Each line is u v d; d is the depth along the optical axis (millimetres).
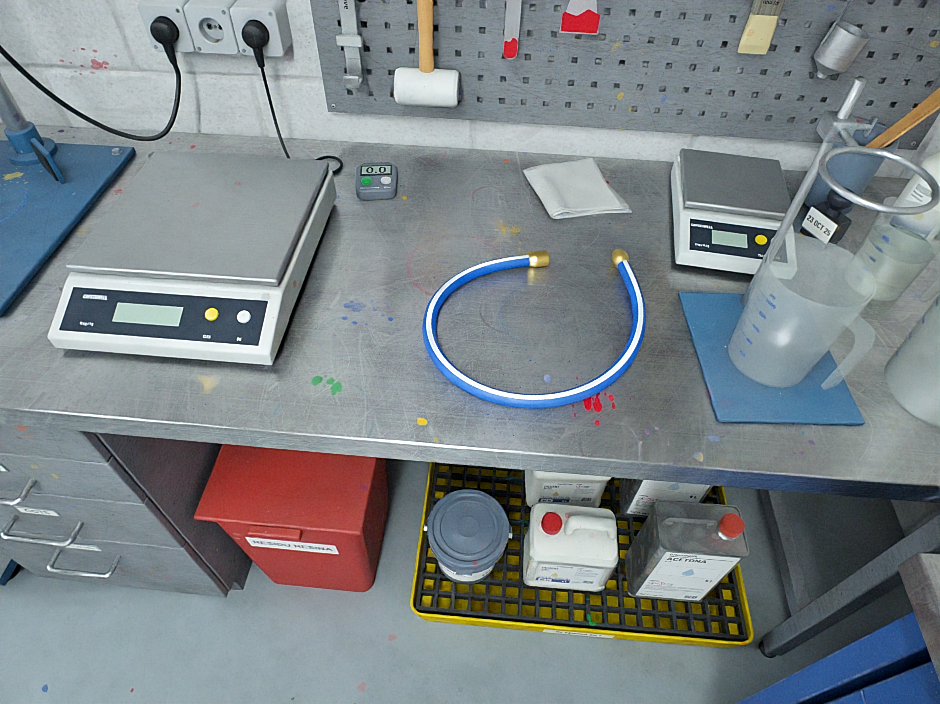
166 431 710
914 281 877
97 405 708
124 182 1007
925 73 919
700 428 701
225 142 1093
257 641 1370
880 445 690
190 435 712
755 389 733
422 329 782
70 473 907
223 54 1020
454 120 1078
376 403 717
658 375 752
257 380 737
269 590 1446
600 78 974
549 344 783
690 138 1064
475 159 1068
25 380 730
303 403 715
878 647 716
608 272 877
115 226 806
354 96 1035
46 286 839
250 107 1091
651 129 1034
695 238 873
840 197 862
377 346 776
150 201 844
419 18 873
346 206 971
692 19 894
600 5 891
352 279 858
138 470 946
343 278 859
